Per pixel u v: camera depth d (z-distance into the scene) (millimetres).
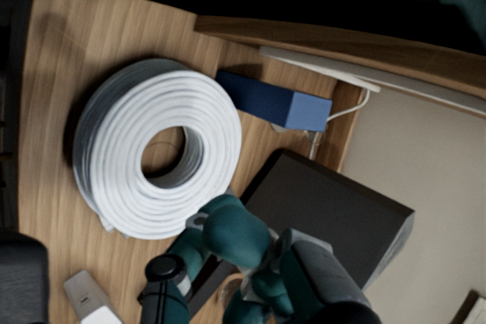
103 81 285
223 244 112
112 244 355
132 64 283
